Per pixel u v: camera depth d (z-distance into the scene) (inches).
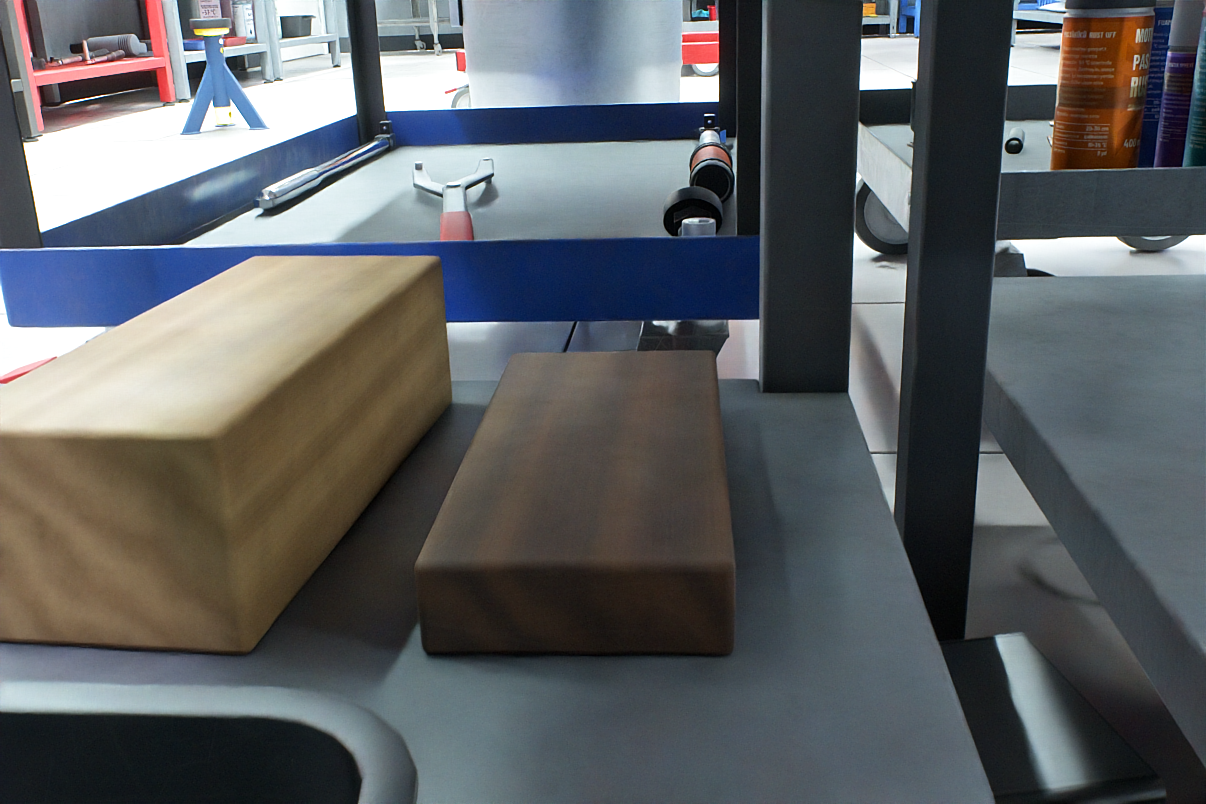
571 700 12.25
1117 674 24.01
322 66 248.33
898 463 20.60
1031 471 19.25
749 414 20.15
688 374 18.61
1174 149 39.27
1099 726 15.98
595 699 12.25
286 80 209.60
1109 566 15.55
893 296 53.03
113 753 9.35
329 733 8.95
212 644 13.25
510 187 45.36
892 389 41.12
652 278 27.01
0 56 26.69
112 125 142.42
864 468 17.76
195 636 13.25
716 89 159.88
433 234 37.05
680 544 12.97
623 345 47.34
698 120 57.50
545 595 12.77
